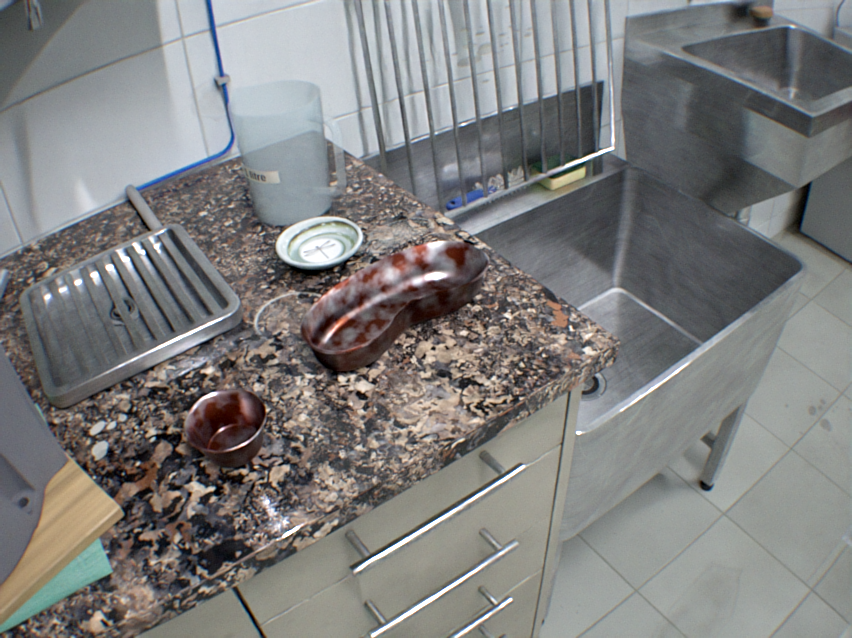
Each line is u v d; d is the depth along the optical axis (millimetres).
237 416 597
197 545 509
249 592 596
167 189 941
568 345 654
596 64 1342
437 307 679
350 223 793
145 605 468
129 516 531
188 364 665
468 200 1269
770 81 1572
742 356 1112
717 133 1262
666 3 1361
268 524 523
